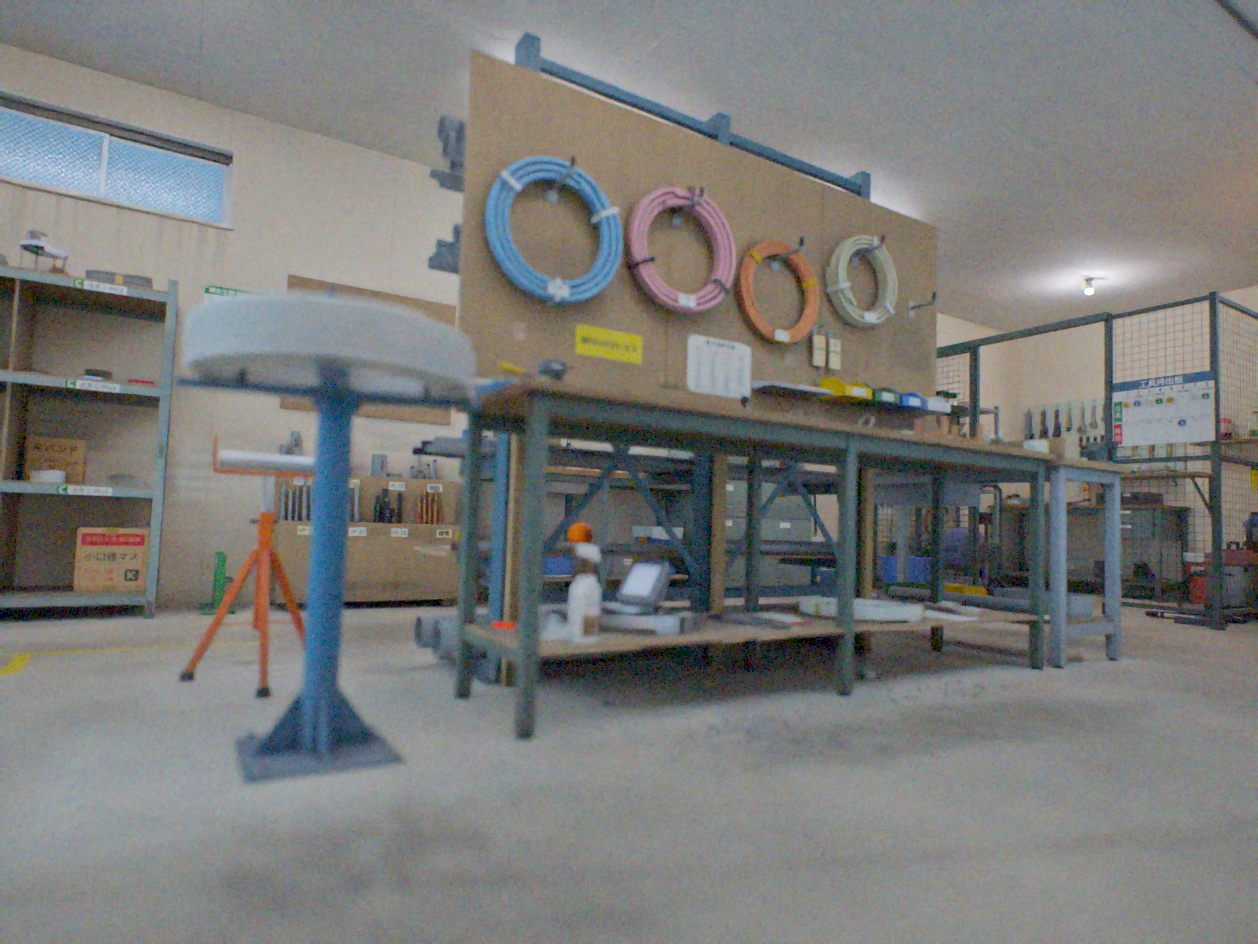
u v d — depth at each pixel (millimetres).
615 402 1902
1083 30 3250
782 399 2911
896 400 3045
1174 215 5055
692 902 1012
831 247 3086
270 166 4213
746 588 2726
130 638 2906
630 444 2452
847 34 3328
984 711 2175
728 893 1040
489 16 3290
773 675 2604
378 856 1117
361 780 1435
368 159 4504
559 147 2419
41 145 3728
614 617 2075
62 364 3681
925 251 3418
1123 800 1468
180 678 2212
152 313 3867
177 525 3917
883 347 3240
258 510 4124
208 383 1553
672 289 2568
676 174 2670
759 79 3684
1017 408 8121
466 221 2242
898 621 2563
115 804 1279
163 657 2557
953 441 2590
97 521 3735
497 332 2284
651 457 2781
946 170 4539
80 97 3754
